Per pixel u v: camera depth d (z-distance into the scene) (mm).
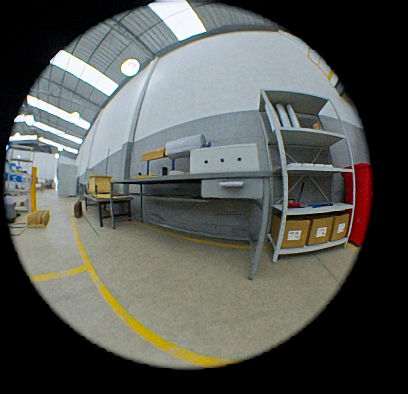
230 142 1329
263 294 331
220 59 1333
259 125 1127
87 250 670
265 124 1084
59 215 1205
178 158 1710
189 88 1685
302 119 773
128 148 2317
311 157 764
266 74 929
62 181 3605
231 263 759
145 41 1584
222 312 287
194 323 232
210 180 701
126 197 1909
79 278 307
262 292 350
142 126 2269
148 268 691
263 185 553
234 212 1277
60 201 2431
